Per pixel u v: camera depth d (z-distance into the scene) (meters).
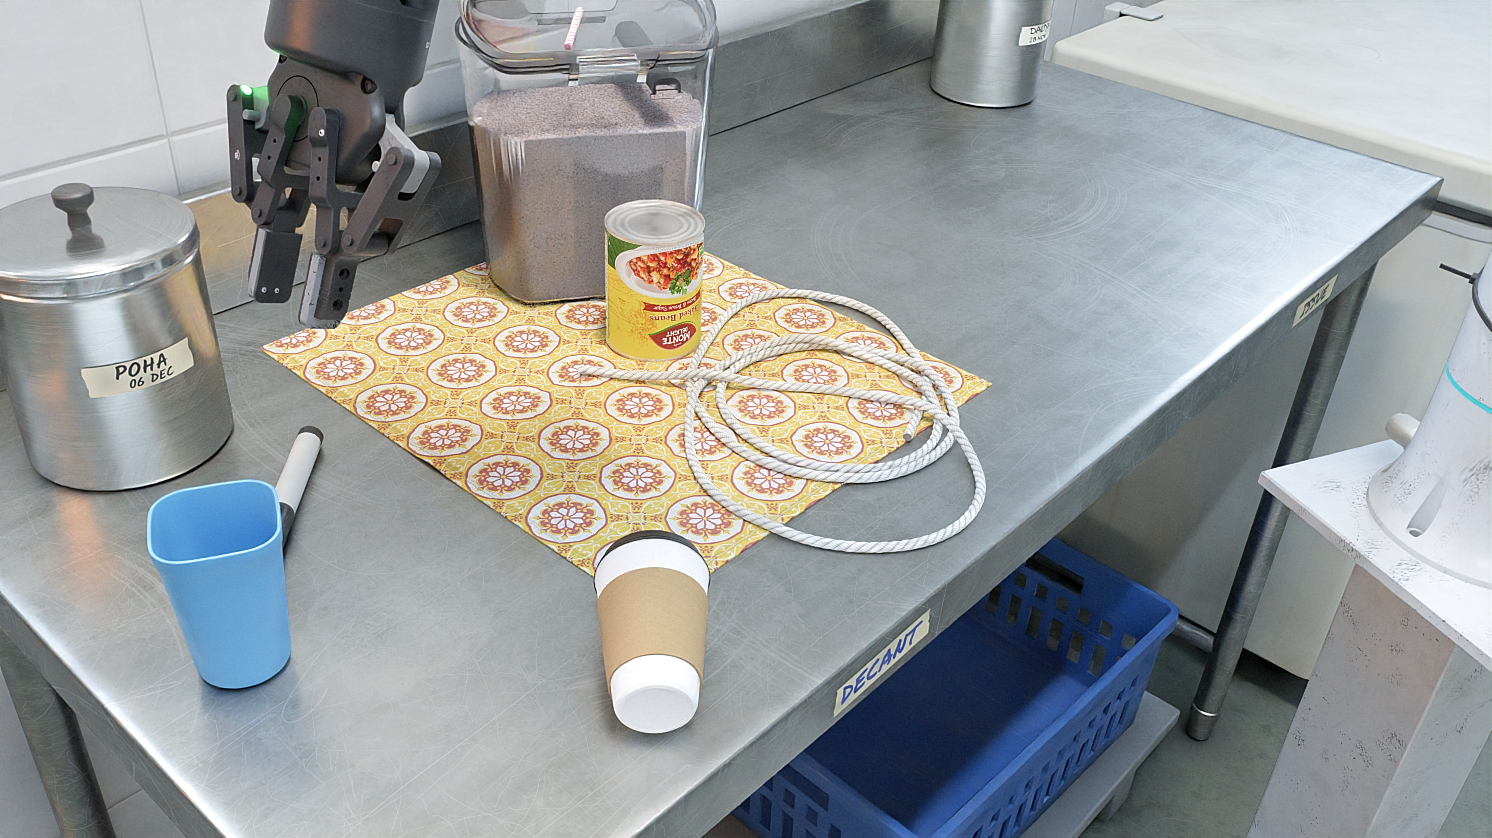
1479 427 0.887
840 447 0.927
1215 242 1.246
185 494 0.691
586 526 0.838
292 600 0.770
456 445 0.901
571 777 0.670
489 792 0.659
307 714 0.696
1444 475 0.919
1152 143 1.456
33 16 0.876
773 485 0.885
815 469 0.899
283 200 0.668
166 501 0.686
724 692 0.725
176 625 0.747
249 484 0.701
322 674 0.721
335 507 0.844
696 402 0.954
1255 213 1.308
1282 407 1.733
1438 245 1.521
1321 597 1.803
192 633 0.677
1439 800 1.088
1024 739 1.716
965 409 0.979
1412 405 1.616
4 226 0.801
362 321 1.041
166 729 0.683
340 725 0.691
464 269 1.123
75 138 0.930
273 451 0.892
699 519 0.850
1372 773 1.049
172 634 0.741
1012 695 1.781
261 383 0.962
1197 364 1.051
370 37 0.600
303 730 0.687
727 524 0.847
